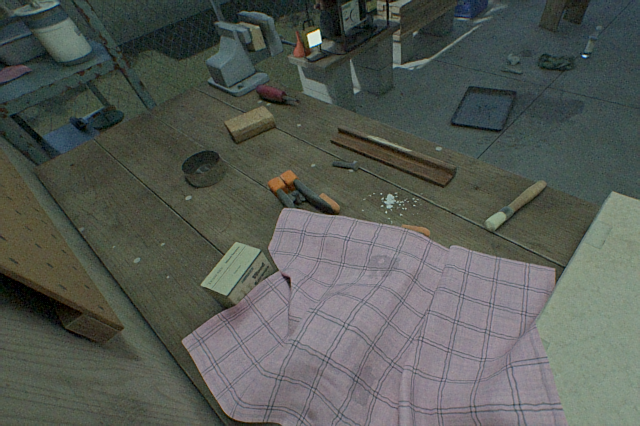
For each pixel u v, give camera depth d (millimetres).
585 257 372
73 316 254
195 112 818
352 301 367
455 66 2672
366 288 402
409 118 2282
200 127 770
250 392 345
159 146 737
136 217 598
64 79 837
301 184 565
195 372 406
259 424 362
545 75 2434
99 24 832
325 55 2023
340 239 475
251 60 853
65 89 848
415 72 2683
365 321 351
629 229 388
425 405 349
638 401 280
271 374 341
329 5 2040
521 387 291
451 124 2184
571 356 309
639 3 3029
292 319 401
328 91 2178
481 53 2762
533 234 477
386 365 368
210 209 588
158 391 305
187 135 754
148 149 734
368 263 456
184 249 536
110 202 633
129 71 928
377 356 358
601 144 1901
